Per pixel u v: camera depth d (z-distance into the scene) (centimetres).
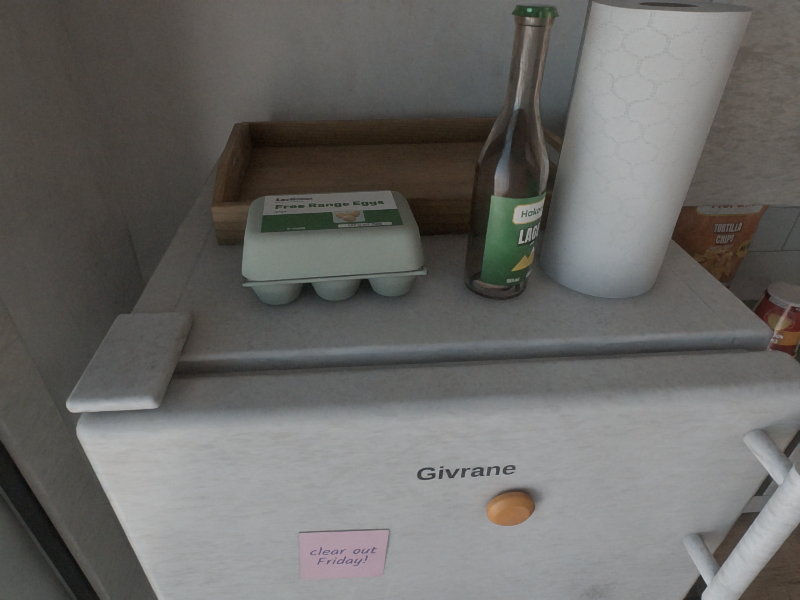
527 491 42.4
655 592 55.0
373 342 41.1
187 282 47.9
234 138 63.3
